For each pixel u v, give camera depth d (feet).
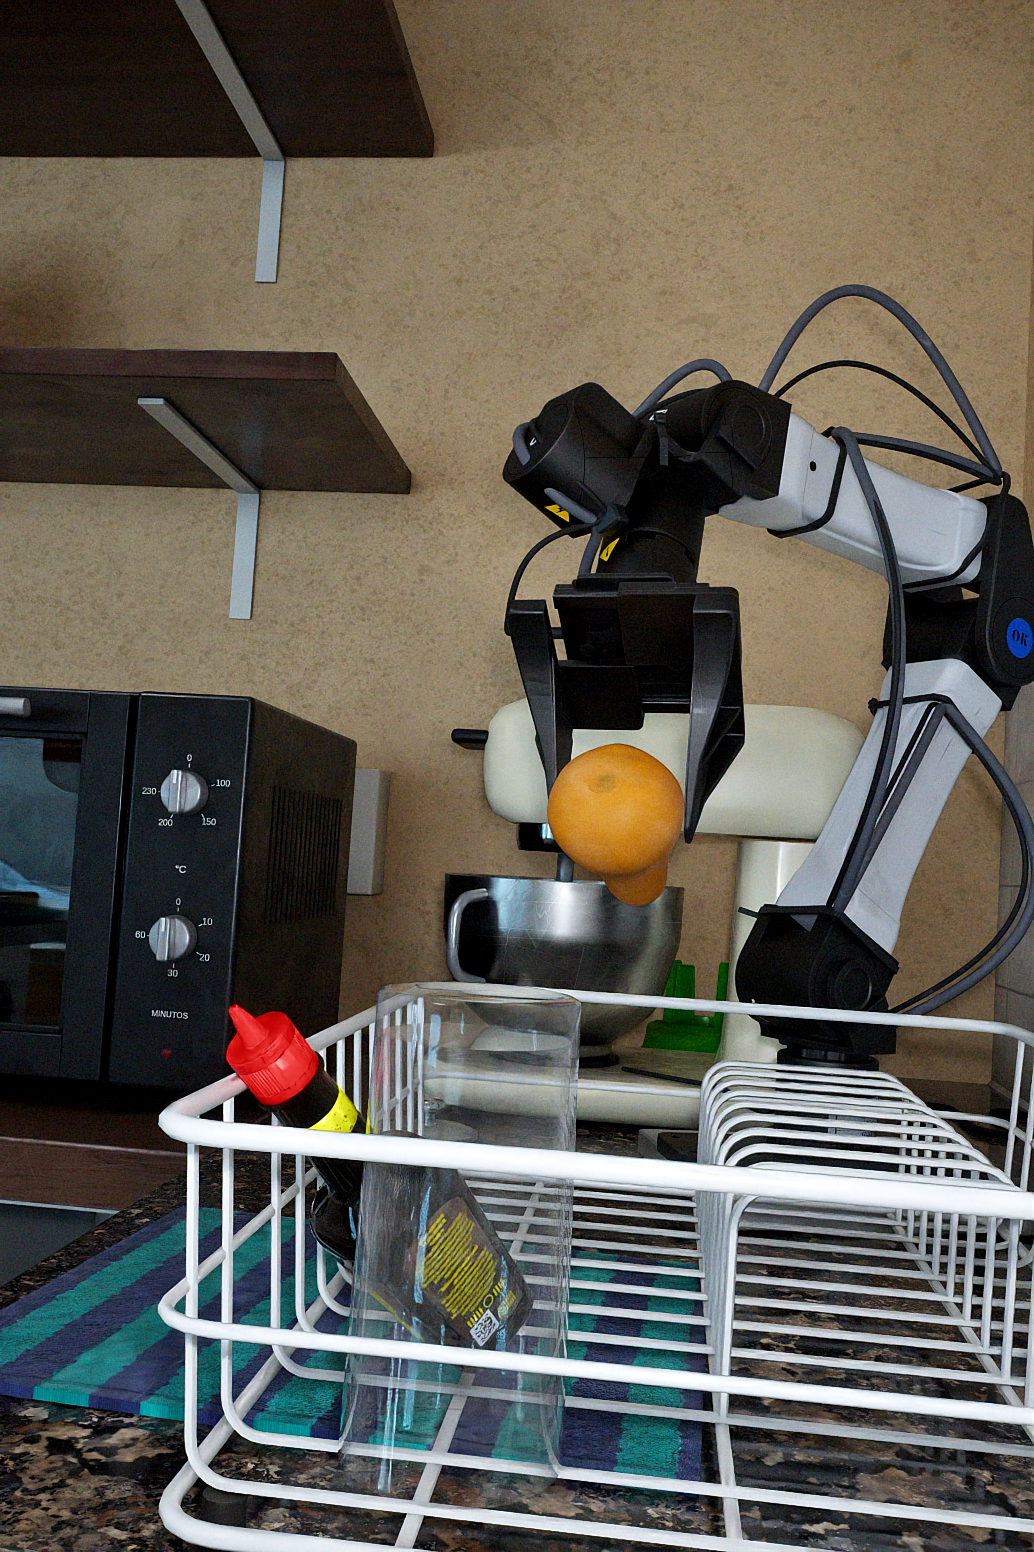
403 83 4.339
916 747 2.696
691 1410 1.381
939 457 2.736
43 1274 1.909
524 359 4.707
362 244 4.803
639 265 4.685
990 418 4.513
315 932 3.732
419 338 4.755
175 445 4.298
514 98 4.778
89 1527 1.220
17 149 4.915
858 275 4.597
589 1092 3.174
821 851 2.759
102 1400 1.468
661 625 2.214
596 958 3.269
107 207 4.922
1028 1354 1.436
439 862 4.617
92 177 4.937
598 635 2.325
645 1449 1.426
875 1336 1.645
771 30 4.691
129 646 4.795
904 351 4.561
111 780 3.084
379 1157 1.060
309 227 4.830
